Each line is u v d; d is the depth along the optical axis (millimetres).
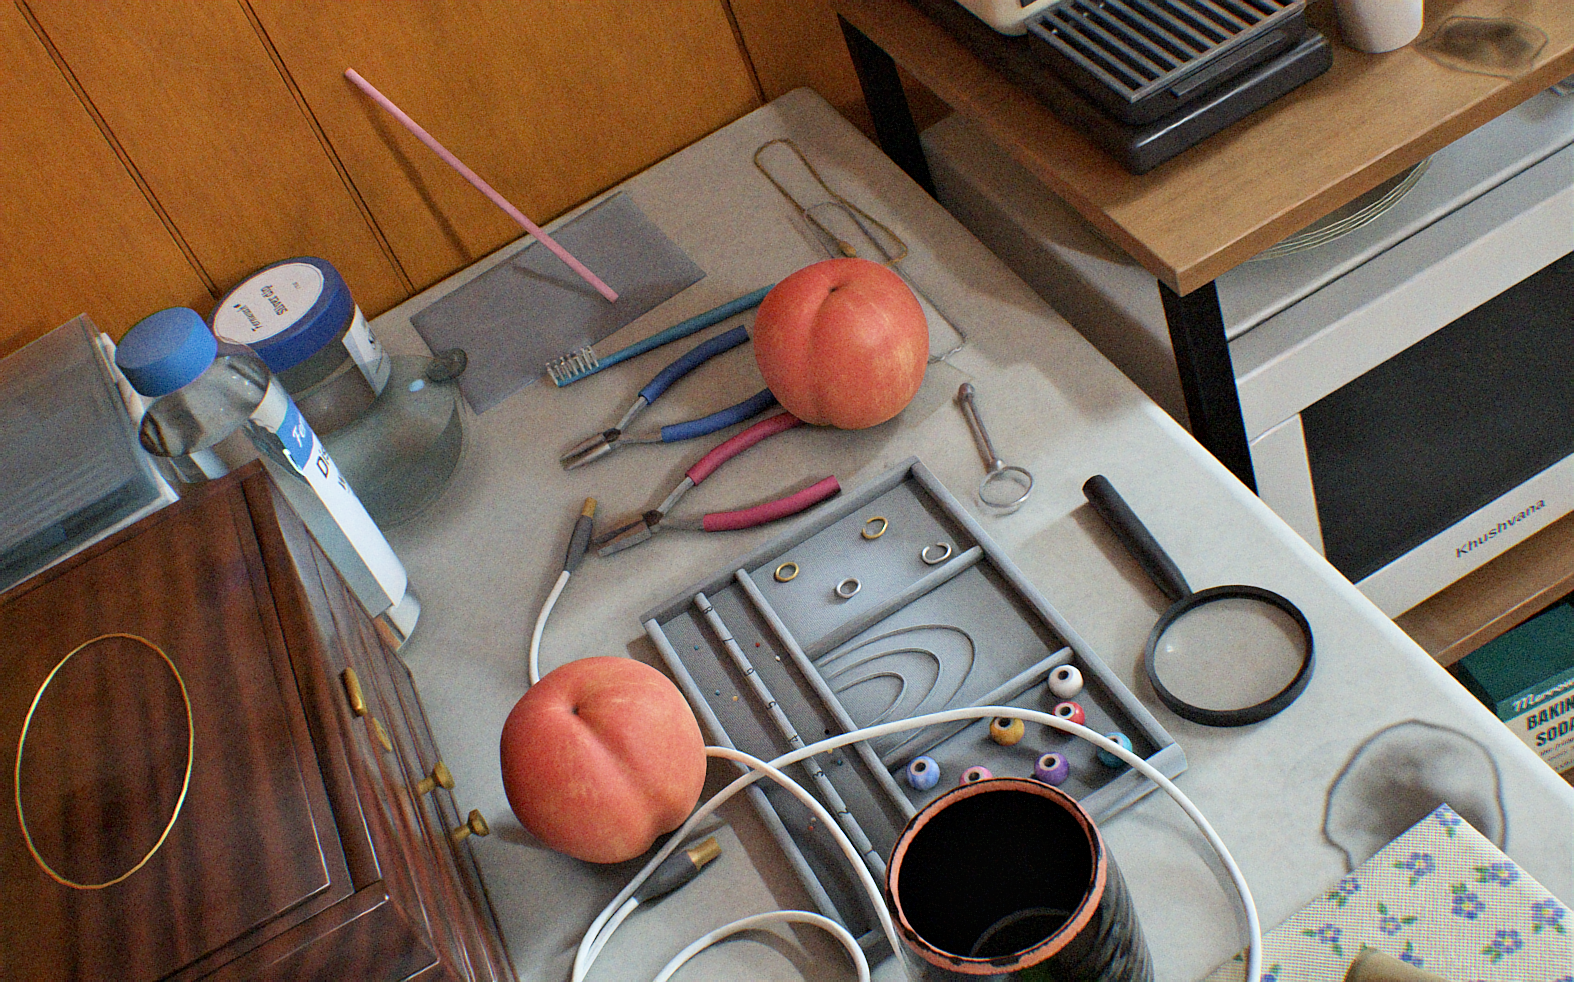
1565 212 953
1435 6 906
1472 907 641
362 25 1043
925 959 598
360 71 1057
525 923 769
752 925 727
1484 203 957
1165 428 851
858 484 889
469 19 1066
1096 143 897
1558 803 659
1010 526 838
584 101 1124
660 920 748
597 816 728
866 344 860
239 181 1064
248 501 767
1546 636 1307
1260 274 970
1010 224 1081
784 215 1064
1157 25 918
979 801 639
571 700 747
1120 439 854
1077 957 591
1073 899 674
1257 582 771
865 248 1017
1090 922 590
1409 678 715
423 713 854
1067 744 739
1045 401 887
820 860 738
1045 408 884
